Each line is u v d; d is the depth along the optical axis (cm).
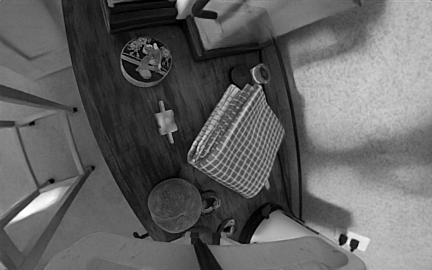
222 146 21.3
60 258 5.3
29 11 24.6
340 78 26.1
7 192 52.6
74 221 77.1
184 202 19.1
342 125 29.4
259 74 29.6
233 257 8.6
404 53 13.9
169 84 24.3
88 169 74.4
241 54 31.5
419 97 14.0
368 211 27.3
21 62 41.1
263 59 35.2
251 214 36.9
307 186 44.2
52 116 69.5
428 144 14.2
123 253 7.8
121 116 20.9
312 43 27.9
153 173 24.0
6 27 23.5
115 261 6.9
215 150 21.1
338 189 34.6
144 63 19.4
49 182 64.8
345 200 33.2
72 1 14.4
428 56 11.0
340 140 30.9
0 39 25.3
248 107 23.1
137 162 22.6
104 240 8.9
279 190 42.4
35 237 20.1
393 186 21.2
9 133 54.0
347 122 28.1
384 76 18.3
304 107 36.8
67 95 73.6
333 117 30.8
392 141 20.2
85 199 82.1
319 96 32.1
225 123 23.1
